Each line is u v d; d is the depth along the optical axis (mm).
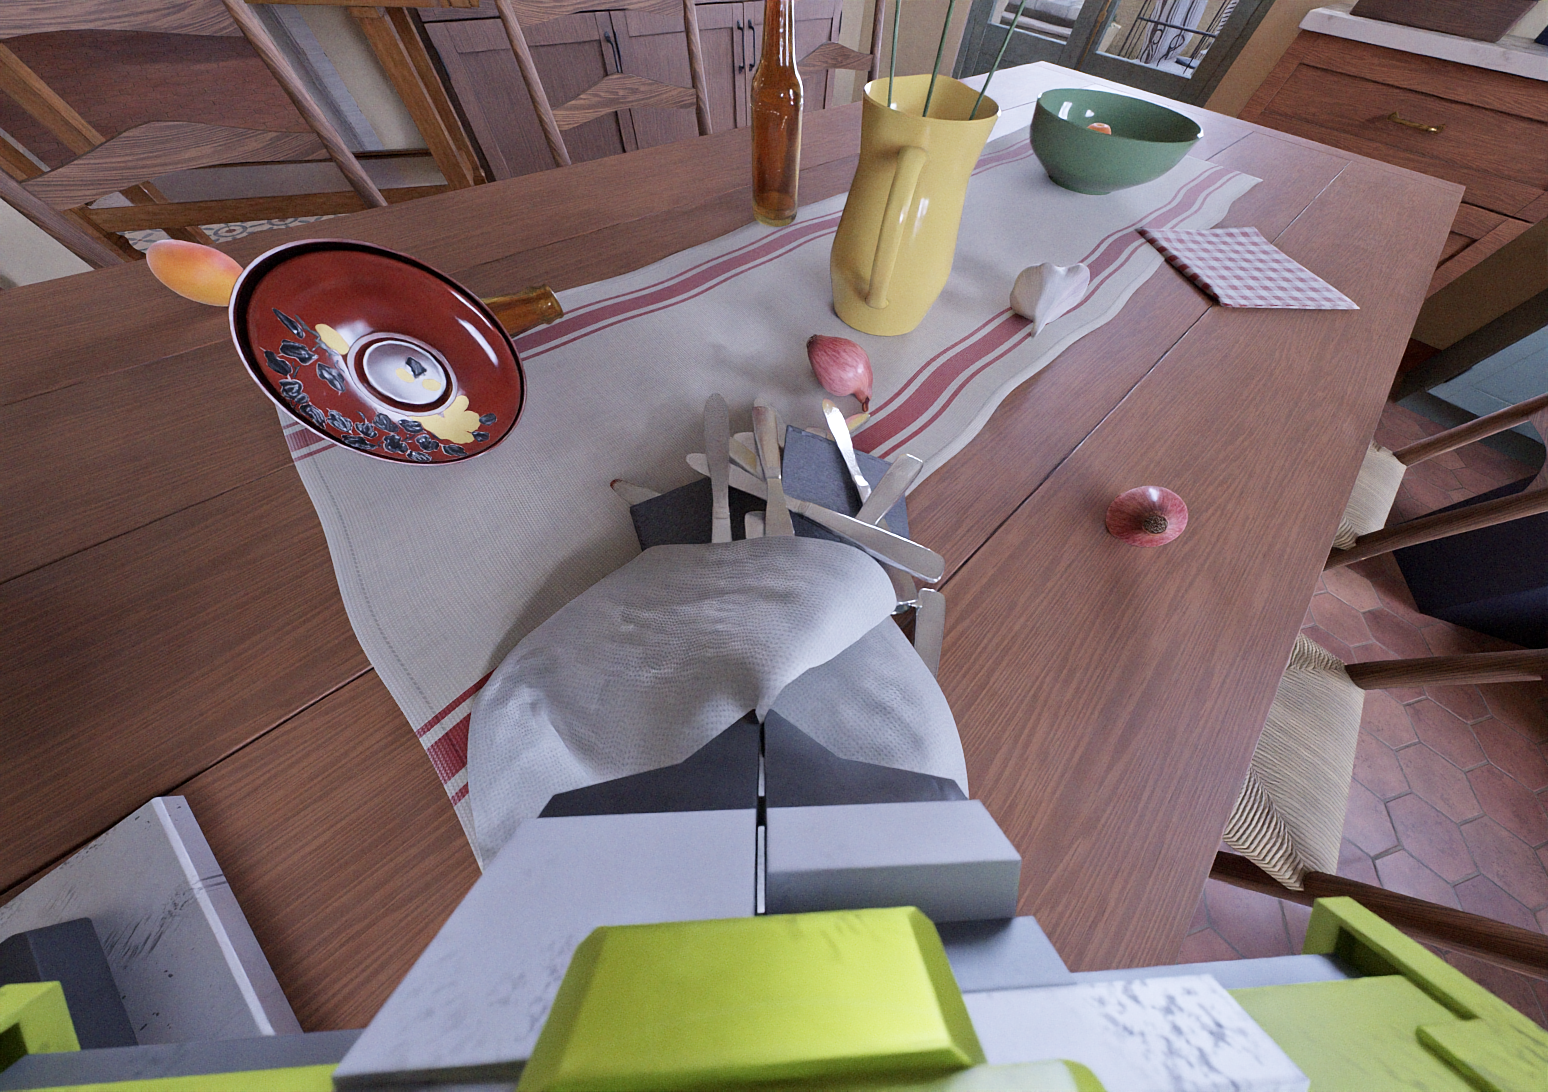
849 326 395
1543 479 587
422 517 258
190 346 323
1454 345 1650
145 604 222
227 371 313
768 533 208
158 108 2325
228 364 317
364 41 1411
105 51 2725
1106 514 282
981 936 54
